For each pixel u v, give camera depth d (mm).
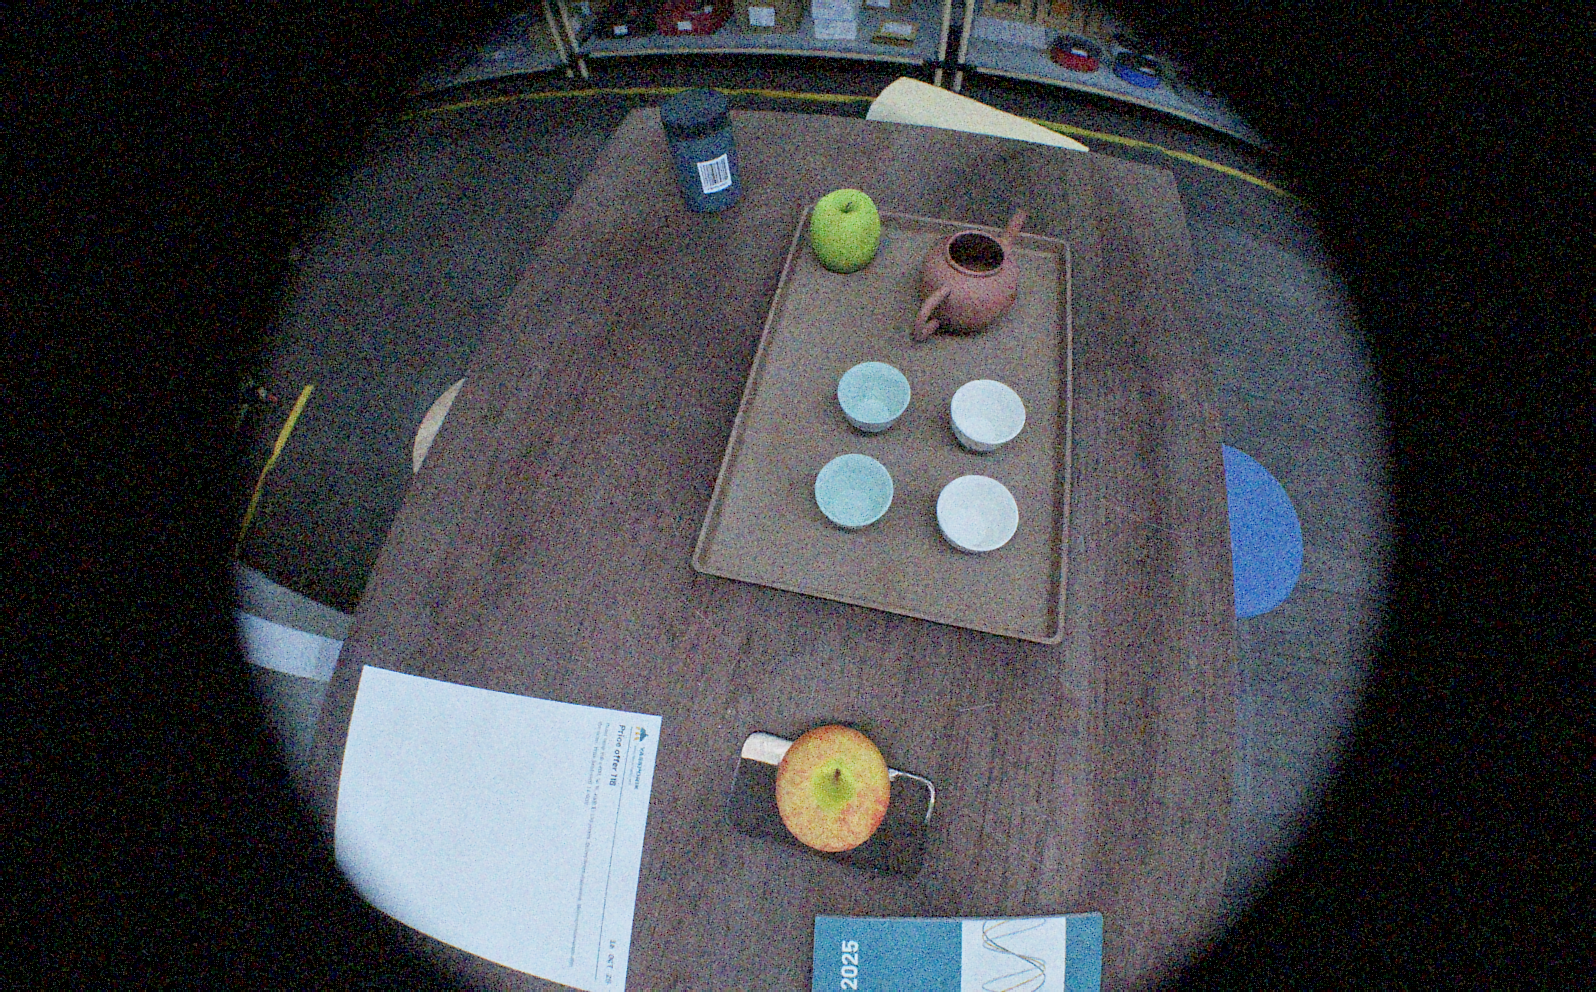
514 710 404
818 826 310
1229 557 425
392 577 452
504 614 435
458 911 347
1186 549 430
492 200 1778
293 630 463
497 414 513
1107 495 452
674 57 2104
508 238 1685
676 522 460
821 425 485
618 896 352
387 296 1627
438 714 404
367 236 1779
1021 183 609
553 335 547
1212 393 487
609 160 662
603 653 420
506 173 1838
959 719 390
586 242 600
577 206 628
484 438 503
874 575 430
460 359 1491
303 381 1515
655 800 377
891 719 393
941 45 1702
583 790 380
